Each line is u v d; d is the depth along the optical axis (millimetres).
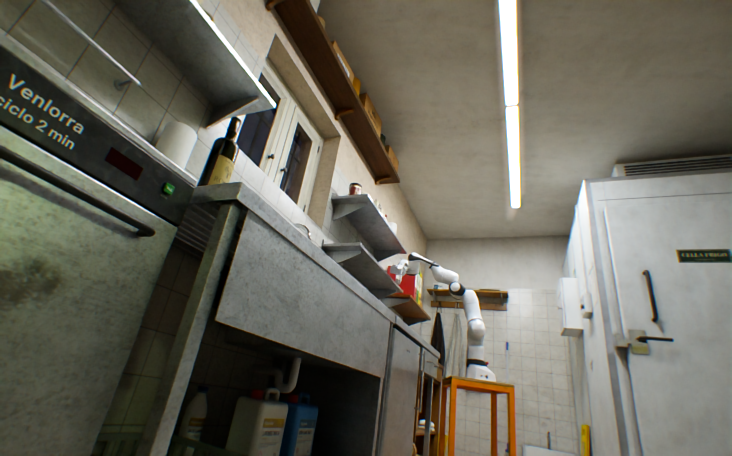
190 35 1248
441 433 2456
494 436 2419
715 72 2258
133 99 1226
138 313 699
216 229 792
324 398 1753
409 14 2248
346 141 2813
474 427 3956
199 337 711
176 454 1158
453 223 4648
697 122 2623
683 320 2120
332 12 2318
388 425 1657
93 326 623
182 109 1411
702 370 1991
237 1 1726
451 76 2619
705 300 2120
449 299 4698
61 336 578
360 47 2522
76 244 603
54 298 571
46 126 570
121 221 675
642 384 2067
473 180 3734
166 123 1343
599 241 2559
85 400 606
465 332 4438
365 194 2431
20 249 534
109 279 651
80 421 598
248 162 1758
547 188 3649
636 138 2857
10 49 532
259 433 1212
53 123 579
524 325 4209
